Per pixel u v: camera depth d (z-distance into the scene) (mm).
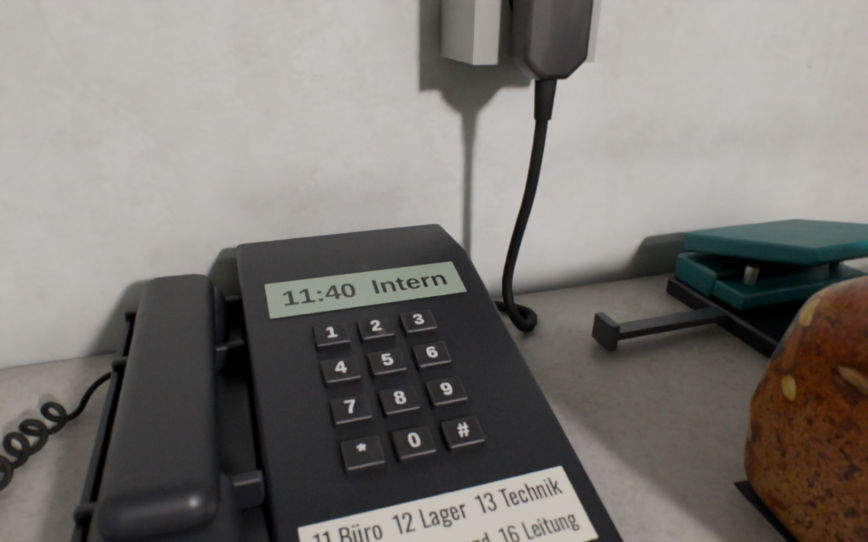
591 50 336
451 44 343
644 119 430
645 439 304
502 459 239
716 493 270
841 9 445
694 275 428
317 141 365
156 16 313
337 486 223
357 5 341
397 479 228
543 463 240
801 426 228
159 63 322
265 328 278
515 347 285
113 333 374
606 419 319
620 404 331
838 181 517
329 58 348
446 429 242
